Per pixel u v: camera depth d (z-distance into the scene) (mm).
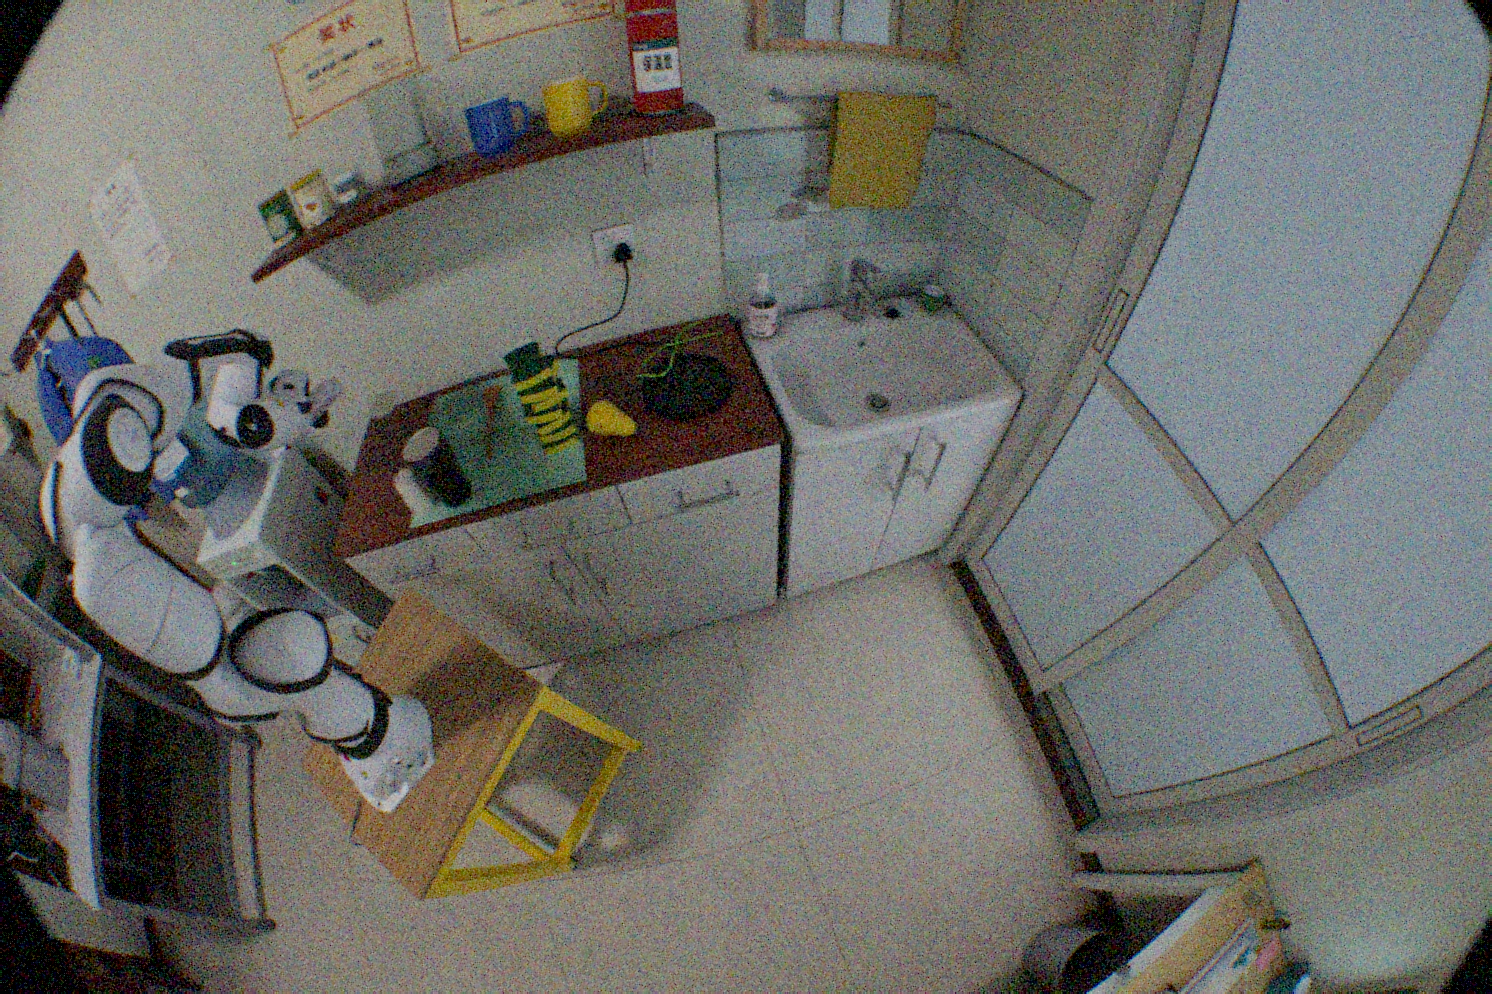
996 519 1430
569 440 885
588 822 1073
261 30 263
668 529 1032
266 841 847
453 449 900
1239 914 352
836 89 795
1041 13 567
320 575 915
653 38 551
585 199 841
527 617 1145
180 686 885
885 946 927
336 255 683
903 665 1462
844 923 982
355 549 753
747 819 1184
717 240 1012
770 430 917
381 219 686
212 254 503
